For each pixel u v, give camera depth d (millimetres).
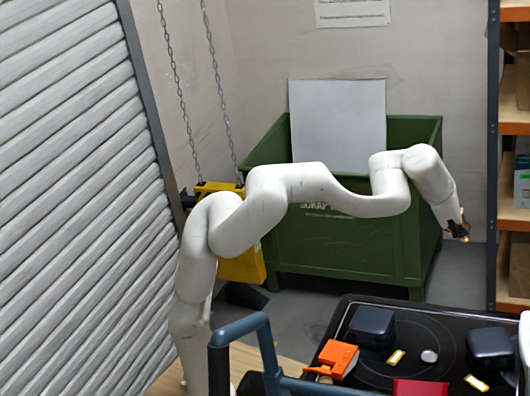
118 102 2607
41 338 2305
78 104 2397
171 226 3019
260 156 3338
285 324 3310
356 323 1817
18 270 2196
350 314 1929
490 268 2952
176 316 1589
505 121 2594
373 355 1778
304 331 3245
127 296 2750
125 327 2749
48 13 2244
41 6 2201
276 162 3525
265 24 3432
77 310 2471
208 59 3344
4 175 2115
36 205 2244
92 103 2467
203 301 1638
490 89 2542
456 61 3161
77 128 2401
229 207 1455
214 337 1046
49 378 2355
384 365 1742
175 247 3062
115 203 2640
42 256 2283
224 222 1390
